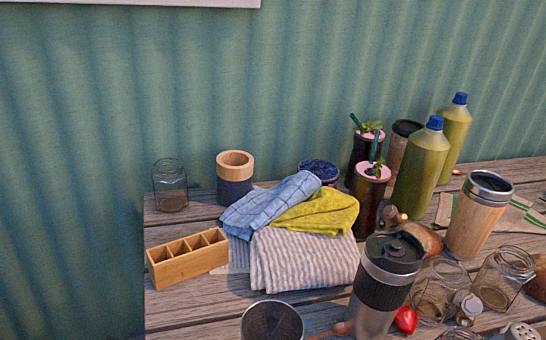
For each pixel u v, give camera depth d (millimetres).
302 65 833
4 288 932
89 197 855
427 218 868
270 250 651
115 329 1121
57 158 799
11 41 652
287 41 792
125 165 841
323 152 987
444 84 972
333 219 699
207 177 930
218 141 871
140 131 815
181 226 781
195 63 766
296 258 640
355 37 827
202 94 813
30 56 681
